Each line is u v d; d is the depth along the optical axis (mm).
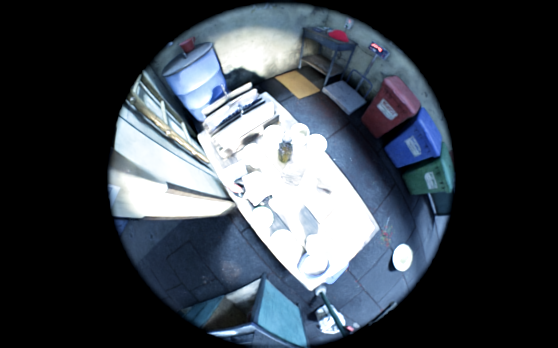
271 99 756
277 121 695
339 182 653
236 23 703
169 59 625
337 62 1635
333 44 1055
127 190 213
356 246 573
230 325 670
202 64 644
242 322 818
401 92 823
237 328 394
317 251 503
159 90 666
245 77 1534
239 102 586
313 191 641
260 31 946
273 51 1346
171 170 467
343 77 1795
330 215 611
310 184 648
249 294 1065
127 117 231
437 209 1288
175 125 785
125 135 214
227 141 588
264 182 586
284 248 512
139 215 320
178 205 523
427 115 795
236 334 373
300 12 799
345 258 568
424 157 946
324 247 494
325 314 925
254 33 941
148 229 1253
